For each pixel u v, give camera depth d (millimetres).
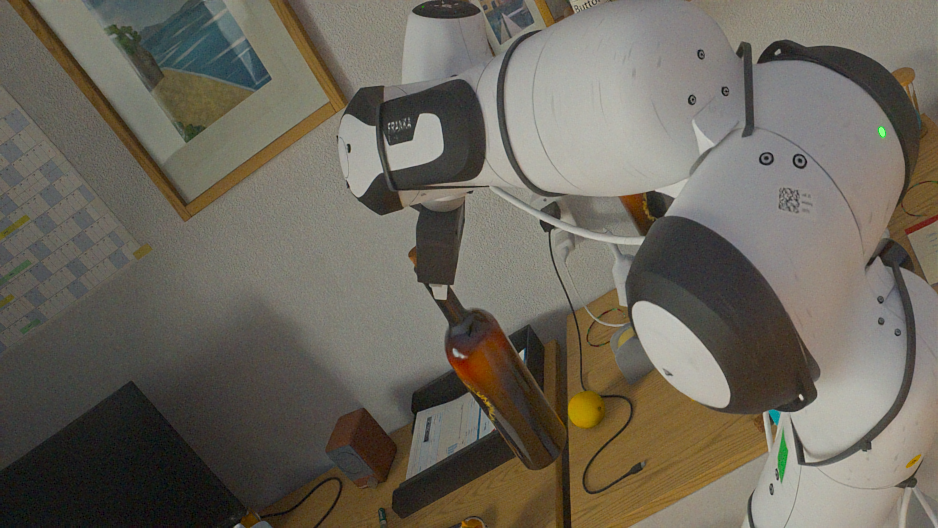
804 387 366
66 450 1059
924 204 1303
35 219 1078
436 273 743
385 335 1412
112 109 1036
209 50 1056
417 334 1434
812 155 368
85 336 1202
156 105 1063
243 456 1435
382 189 541
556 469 1214
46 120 1018
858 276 391
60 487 1078
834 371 393
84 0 956
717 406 368
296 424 1441
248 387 1365
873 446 416
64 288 1148
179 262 1204
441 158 464
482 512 1201
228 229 1209
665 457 1109
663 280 335
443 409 1430
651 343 353
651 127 373
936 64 1497
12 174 1034
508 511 1180
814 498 498
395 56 1176
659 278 336
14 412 1220
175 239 1182
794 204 354
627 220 1459
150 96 1053
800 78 402
